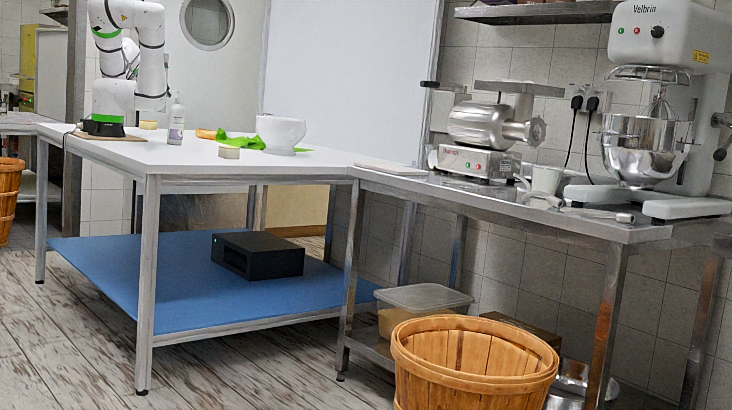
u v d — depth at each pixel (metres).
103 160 2.618
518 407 1.573
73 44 3.906
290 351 2.906
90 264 3.098
